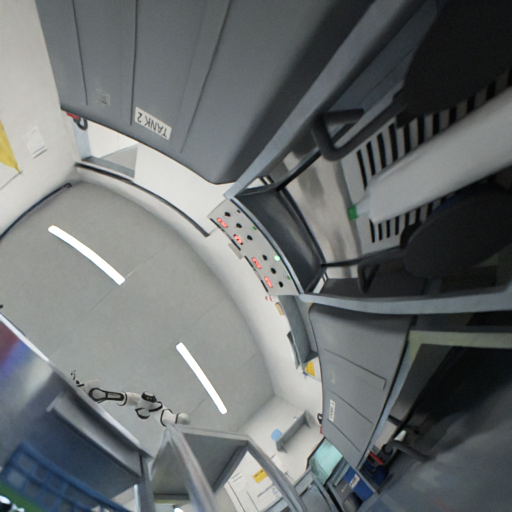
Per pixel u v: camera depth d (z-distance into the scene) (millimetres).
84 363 2354
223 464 726
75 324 2101
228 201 200
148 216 1325
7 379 580
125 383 2497
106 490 624
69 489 625
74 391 609
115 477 588
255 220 197
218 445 670
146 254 1658
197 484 363
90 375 2436
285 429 2021
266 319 1523
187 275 1775
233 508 4354
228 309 1954
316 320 348
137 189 809
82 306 1993
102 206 1215
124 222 1397
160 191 684
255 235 309
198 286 1838
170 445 614
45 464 352
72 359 2323
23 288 1805
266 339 1824
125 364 2368
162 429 2865
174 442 539
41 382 590
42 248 1534
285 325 1245
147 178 493
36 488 631
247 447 614
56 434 503
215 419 2790
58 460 552
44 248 1539
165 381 2483
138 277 1820
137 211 1278
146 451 742
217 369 2383
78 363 2351
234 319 2015
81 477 590
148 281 1844
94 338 2197
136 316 2067
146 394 1199
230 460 711
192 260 1658
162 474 738
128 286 1880
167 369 2400
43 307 1966
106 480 596
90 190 969
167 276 1800
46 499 666
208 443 663
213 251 1317
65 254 1625
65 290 1878
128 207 1235
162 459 645
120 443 651
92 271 1772
